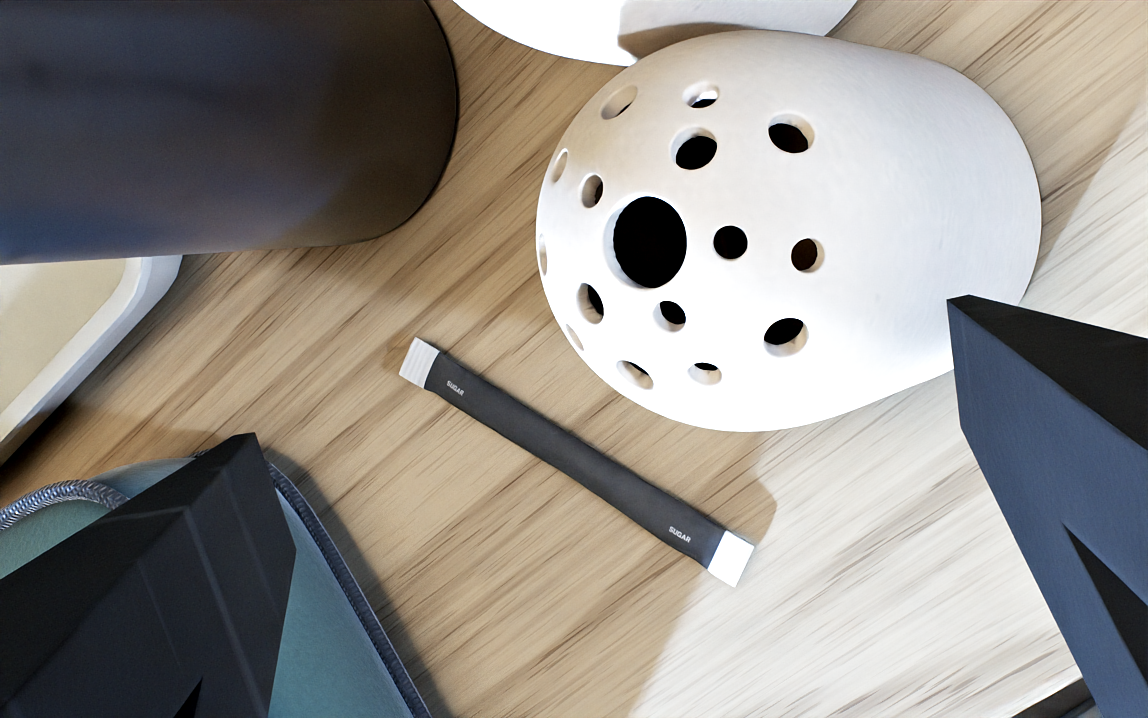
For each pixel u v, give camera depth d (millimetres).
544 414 412
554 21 298
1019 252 330
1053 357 88
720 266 265
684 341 272
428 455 433
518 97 407
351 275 440
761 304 266
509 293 414
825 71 279
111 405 491
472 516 427
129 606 86
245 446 104
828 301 268
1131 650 84
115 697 83
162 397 481
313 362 450
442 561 434
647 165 269
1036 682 354
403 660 443
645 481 396
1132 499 78
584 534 410
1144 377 83
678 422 393
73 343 454
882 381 295
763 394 278
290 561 109
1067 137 340
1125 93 333
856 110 275
